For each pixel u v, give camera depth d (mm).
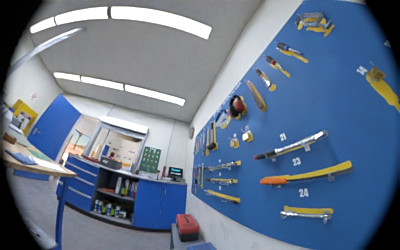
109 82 1335
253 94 433
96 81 1215
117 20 521
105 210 705
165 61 1202
